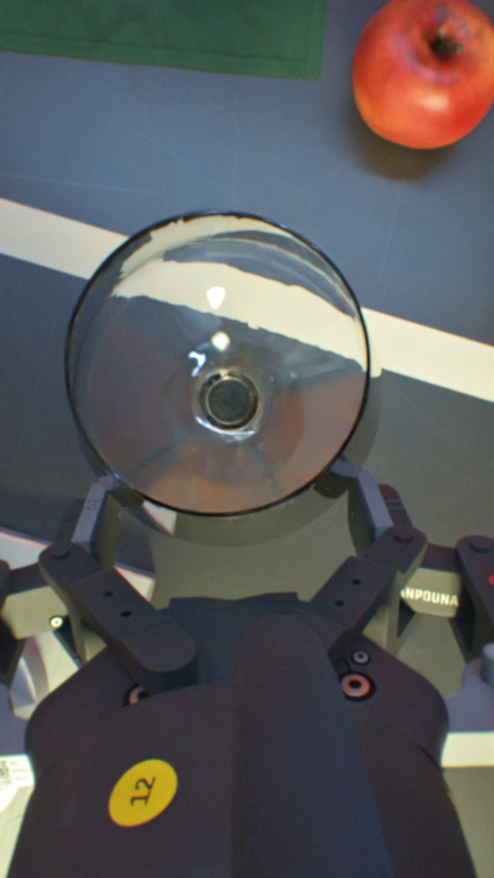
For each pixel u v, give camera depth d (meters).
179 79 0.367
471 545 0.180
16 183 0.368
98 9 0.367
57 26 0.367
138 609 0.156
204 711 0.103
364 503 0.205
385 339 0.368
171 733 0.100
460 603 0.183
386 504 0.212
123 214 0.368
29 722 0.139
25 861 0.097
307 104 0.367
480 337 0.368
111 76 0.368
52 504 0.369
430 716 0.134
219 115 0.367
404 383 0.368
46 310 0.368
